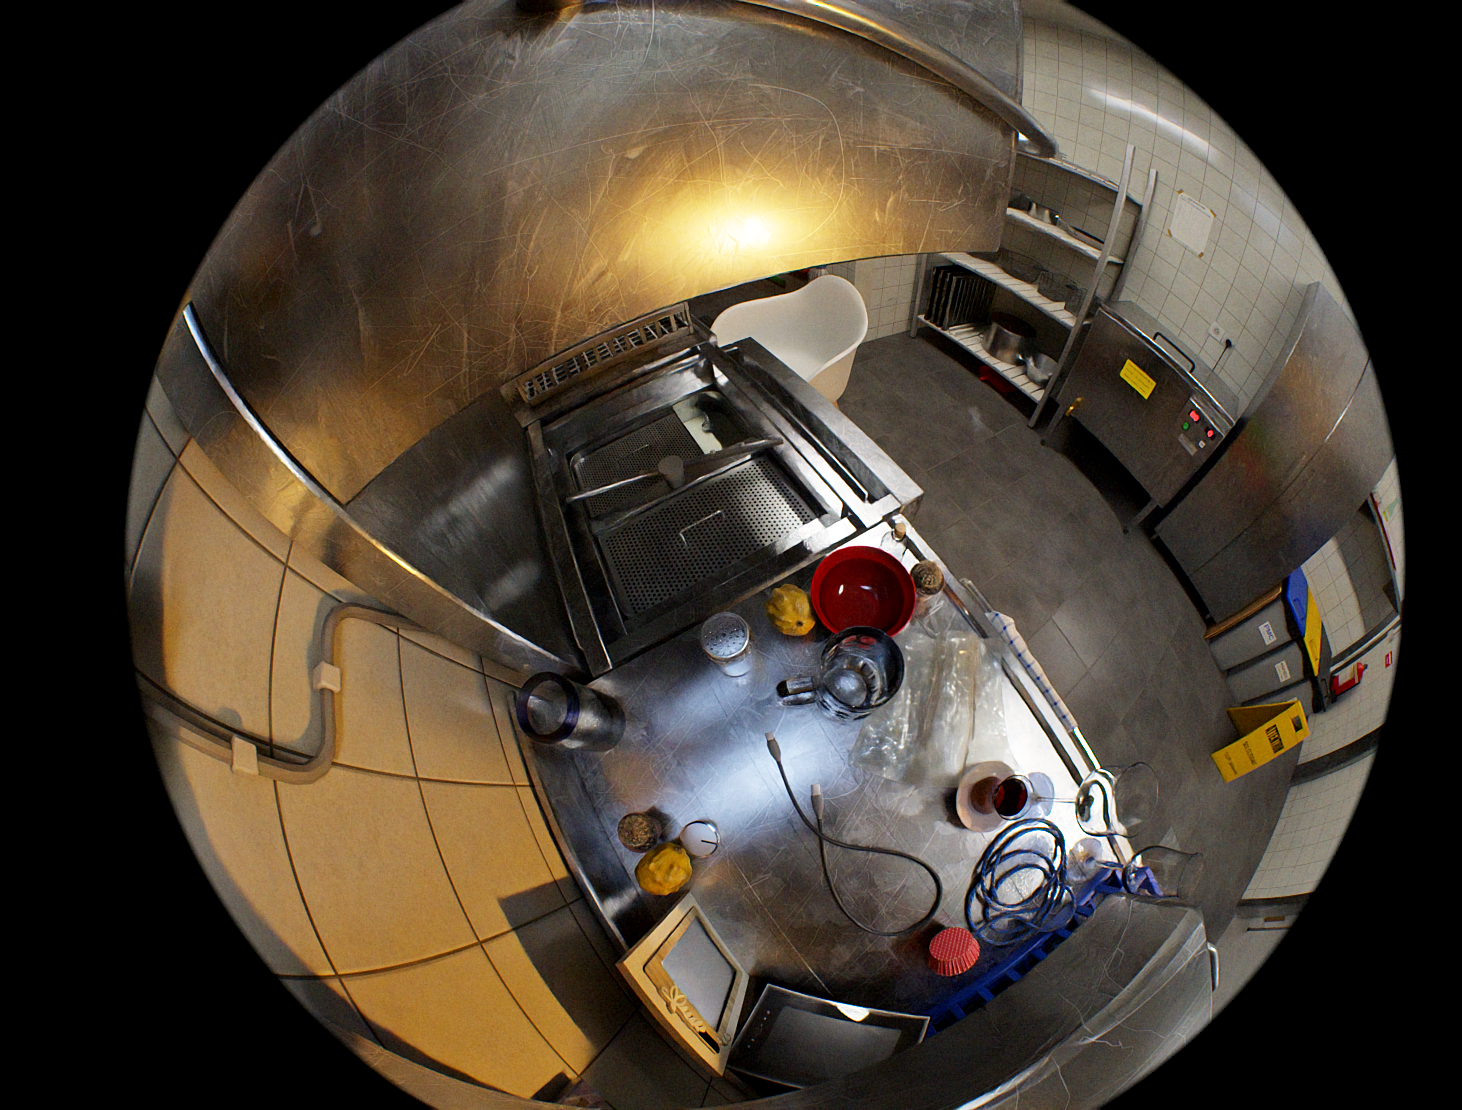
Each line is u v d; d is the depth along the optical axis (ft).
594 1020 0.516
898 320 7.573
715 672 1.735
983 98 0.342
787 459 2.610
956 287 5.885
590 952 0.793
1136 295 3.530
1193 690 3.531
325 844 0.270
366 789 0.488
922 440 6.140
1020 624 4.519
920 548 1.915
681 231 0.571
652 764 1.546
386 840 0.452
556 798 1.232
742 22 0.180
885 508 2.171
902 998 0.900
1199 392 2.579
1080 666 4.126
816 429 2.654
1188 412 2.791
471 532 1.238
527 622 1.413
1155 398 3.337
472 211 0.330
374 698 0.680
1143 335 2.998
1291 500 1.642
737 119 0.395
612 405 2.928
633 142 0.371
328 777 0.388
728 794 1.472
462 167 0.250
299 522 0.452
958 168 0.600
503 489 1.774
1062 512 5.293
